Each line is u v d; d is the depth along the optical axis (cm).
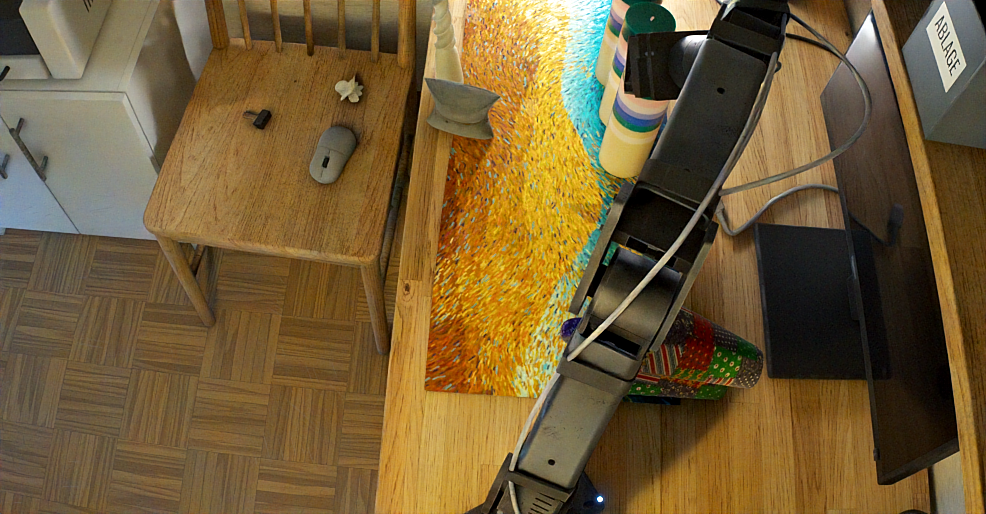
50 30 121.5
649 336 65.1
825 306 106.5
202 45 171.3
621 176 113.9
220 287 183.1
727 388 97.2
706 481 96.2
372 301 155.1
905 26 67.7
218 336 177.8
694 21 129.1
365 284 149.9
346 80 154.8
